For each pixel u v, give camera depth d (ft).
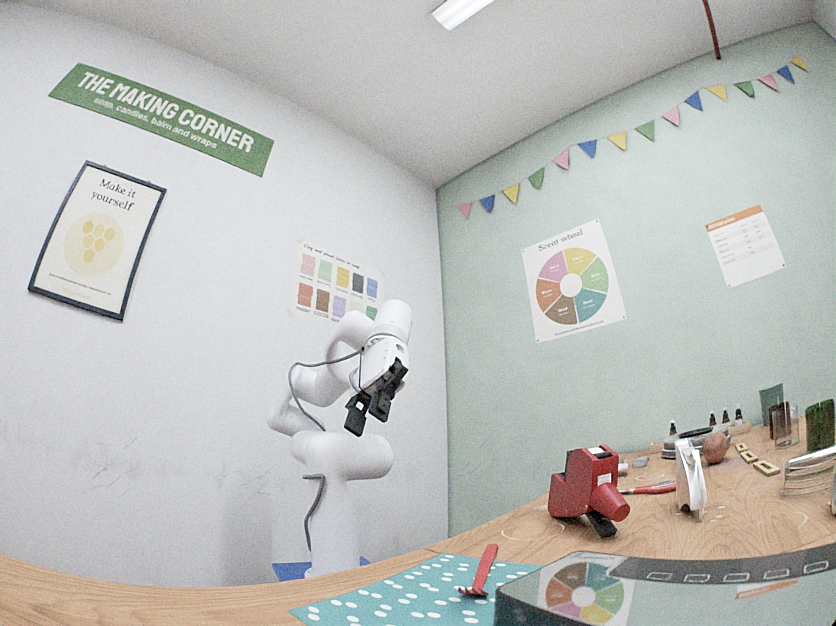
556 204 5.250
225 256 3.798
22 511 1.121
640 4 2.755
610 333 4.097
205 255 3.600
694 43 2.962
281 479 3.481
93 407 2.206
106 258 2.636
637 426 3.440
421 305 6.216
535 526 1.391
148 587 0.493
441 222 7.339
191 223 3.538
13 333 1.641
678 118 3.567
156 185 3.202
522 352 5.105
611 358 3.995
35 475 1.430
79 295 2.329
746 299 2.631
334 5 3.522
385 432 4.806
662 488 1.368
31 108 1.758
